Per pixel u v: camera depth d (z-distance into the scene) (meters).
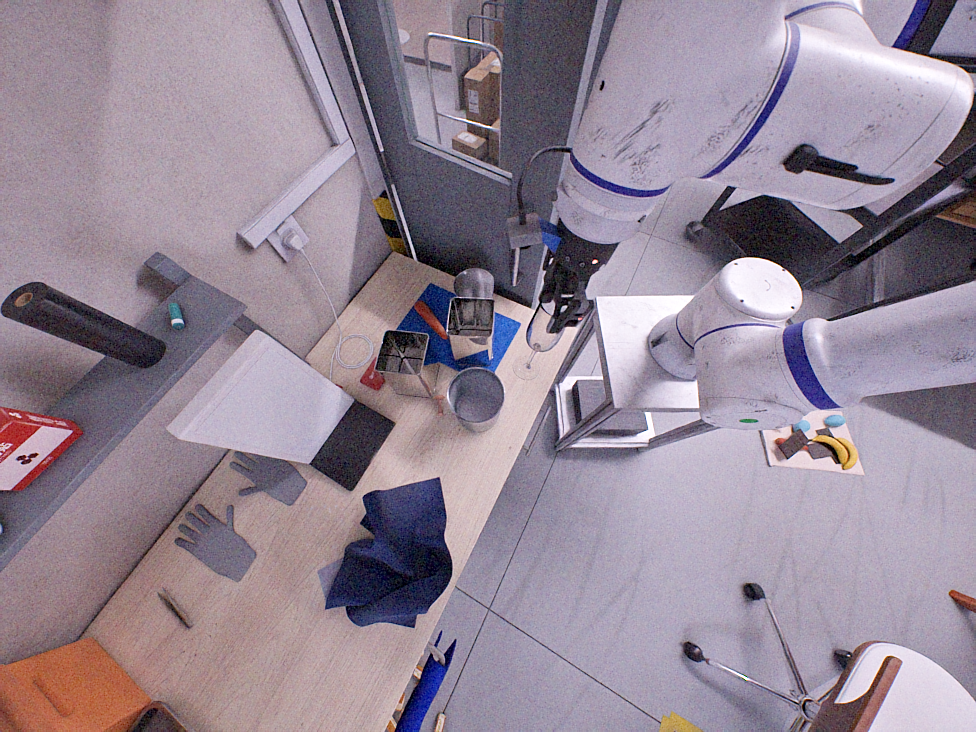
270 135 0.614
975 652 1.200
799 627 1.260
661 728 1.158
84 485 0.586
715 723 1.157
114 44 0.401
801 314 1.836
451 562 0.666
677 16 0.185
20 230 0.399
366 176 0.860
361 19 0.599
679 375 0.838
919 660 0.864
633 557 1.383
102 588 0.701
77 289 0.469
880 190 0.236
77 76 0.387
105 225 0.467
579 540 1.419
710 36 0.186
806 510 1.428
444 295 1.014
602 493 1.493
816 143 0.219
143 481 0.684
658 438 1.359
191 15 0.450
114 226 0.476
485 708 1.202
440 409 0.847
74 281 0.463
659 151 0.241
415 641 0.663
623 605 1.315
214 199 0.578
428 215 0.978
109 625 0.693
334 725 0.613
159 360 0.488
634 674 1.224
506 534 1.440
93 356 0.519
